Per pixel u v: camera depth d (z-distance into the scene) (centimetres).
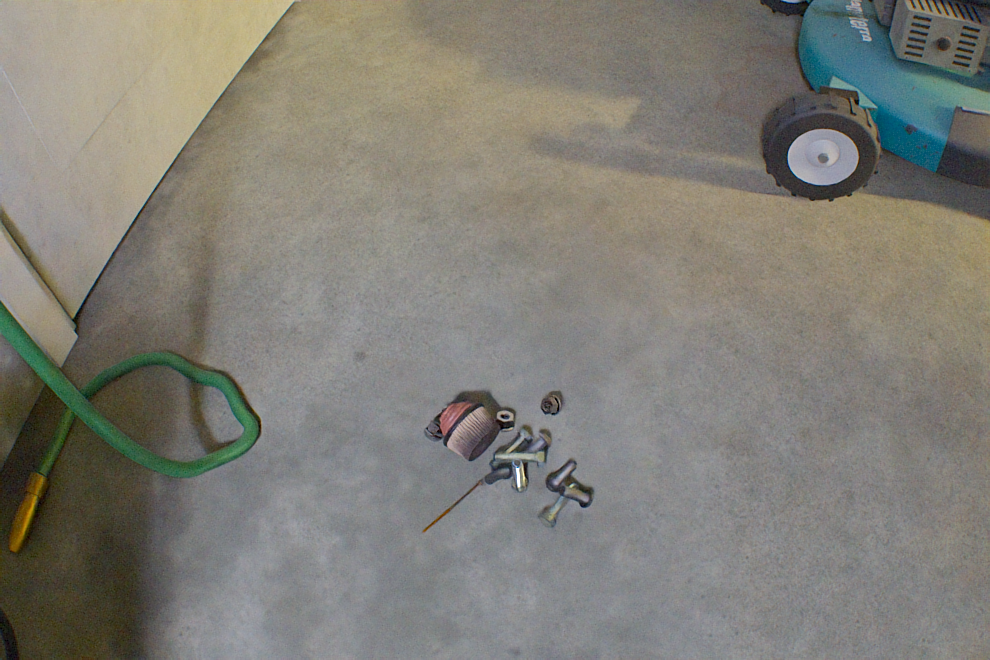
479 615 77.3
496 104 129.8
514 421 91.5
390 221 114.6
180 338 105.2
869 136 95.9
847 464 82.5
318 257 111.7
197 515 87.6
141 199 122.2
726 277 101.4
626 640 73.8
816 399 88.3
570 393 93.1
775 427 86.8
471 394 94.5
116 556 84.7
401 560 82.1
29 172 94.6
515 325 100.3
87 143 106.1
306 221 116.8
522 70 135.5
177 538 85.8
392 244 111.6
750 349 94.0
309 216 117.5
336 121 132.1
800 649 70.3
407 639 76.3
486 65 137.7
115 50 107.7
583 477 86.1
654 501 83.2
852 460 82.7
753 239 105.1
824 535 77.7
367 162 123.9
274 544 84.5
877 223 104.7
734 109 123.4
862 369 90.0
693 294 100.3
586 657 73.2
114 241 116.6
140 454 76.0
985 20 89.4
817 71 112.3
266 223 117.7
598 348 96.7
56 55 94.9
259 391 98.1
